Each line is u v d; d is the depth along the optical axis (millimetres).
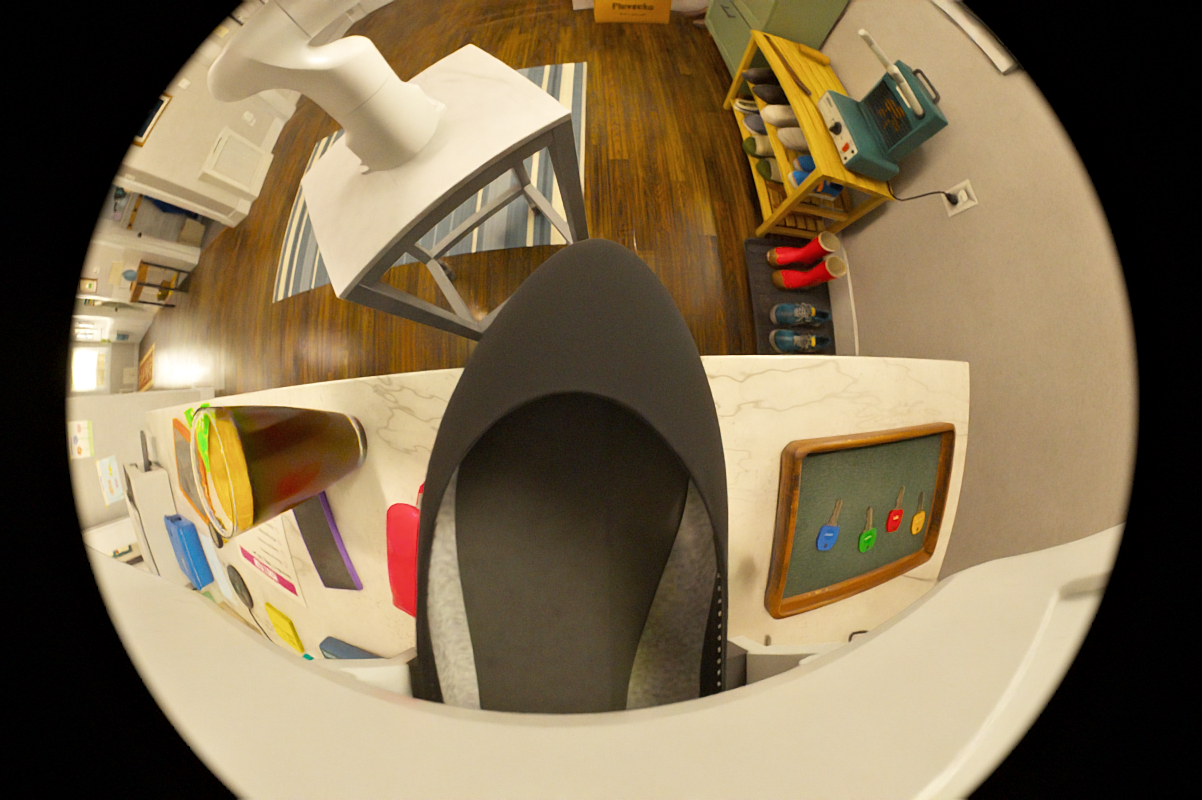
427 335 1155
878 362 231
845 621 246
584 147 1097
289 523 255
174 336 1218
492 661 64
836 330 1094
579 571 77
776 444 237
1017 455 300
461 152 358
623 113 1081
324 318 1161
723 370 235
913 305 668
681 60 1045
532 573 75
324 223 367
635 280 83
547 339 67
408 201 364
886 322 810
